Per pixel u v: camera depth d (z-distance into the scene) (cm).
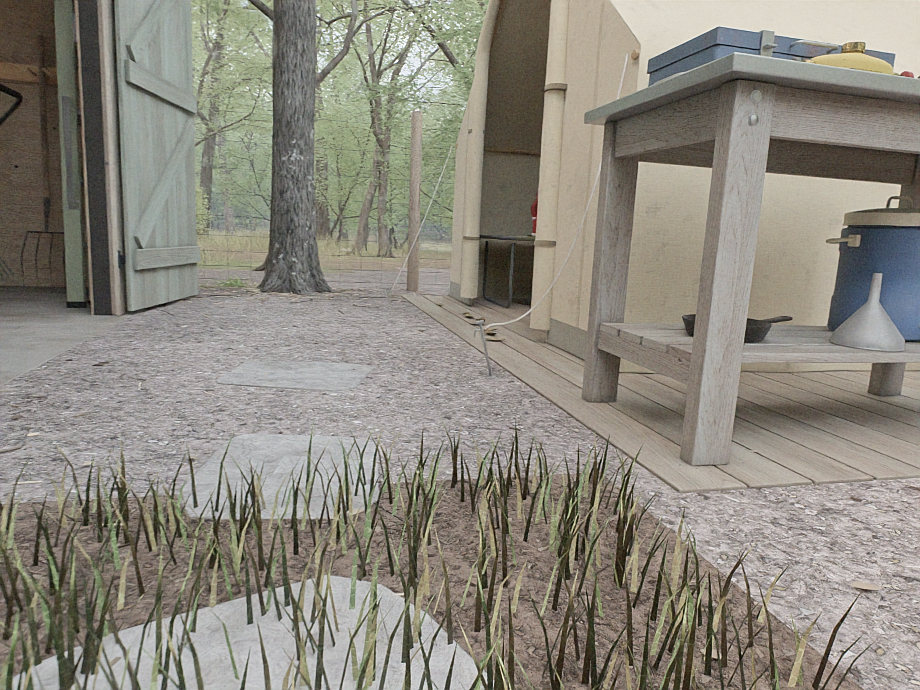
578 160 234.0
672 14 214.3
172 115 316.3
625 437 141.3
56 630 59.4
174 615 58.7
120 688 55.4
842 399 188.5
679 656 55.7
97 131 266.4
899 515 108.3
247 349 221.7
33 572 77.4
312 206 412.6
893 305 157.1
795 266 218.8
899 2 286.2
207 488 103.7
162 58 302.5
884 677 66.6
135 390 162.0
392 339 256.9
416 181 451.8
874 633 74.2
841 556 92.6
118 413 142.4
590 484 114.3
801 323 223.4
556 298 253.5
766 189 211.4
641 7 211.0
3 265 369.9
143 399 154.4
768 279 217.7
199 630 67.8
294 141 399.4
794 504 110.7
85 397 153.6
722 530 99.1
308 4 393.2
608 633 71.2
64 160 288.9
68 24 282.2
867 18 266.1
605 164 160.8
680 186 202.4
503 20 346.1
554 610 75.0
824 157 176.0
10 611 65.3
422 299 406.9
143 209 289.4
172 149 317.9
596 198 219.6
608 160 159.3
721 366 122.3
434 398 169.1
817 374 225.0
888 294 157.6
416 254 461.1
